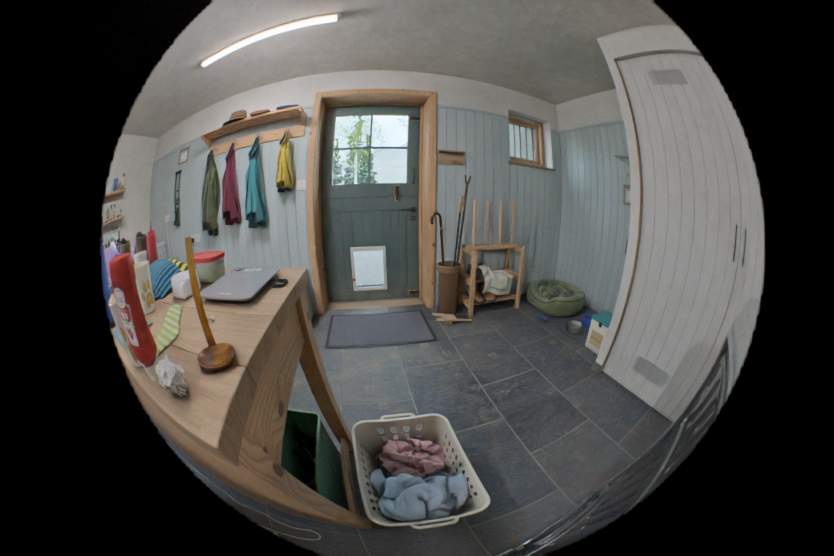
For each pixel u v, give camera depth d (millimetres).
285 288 455
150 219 1110
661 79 445
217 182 1477
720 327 266
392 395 1163
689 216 580
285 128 1632
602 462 429
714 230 397
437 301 2365
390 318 2096
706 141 315
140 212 827
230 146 1382
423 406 1086
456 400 1133
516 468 603
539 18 768
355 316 2089
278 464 149
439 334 1864
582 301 1970
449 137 2068
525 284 2620
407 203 2353
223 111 1332
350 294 2382
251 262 1796
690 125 398
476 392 1191
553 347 1561
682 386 415
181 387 82
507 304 2391
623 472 196
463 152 2064
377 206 2283
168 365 78
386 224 2349
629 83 719
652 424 459
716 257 384
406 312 2225
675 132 538
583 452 563
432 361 1511
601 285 1980
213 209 1450
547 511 266
